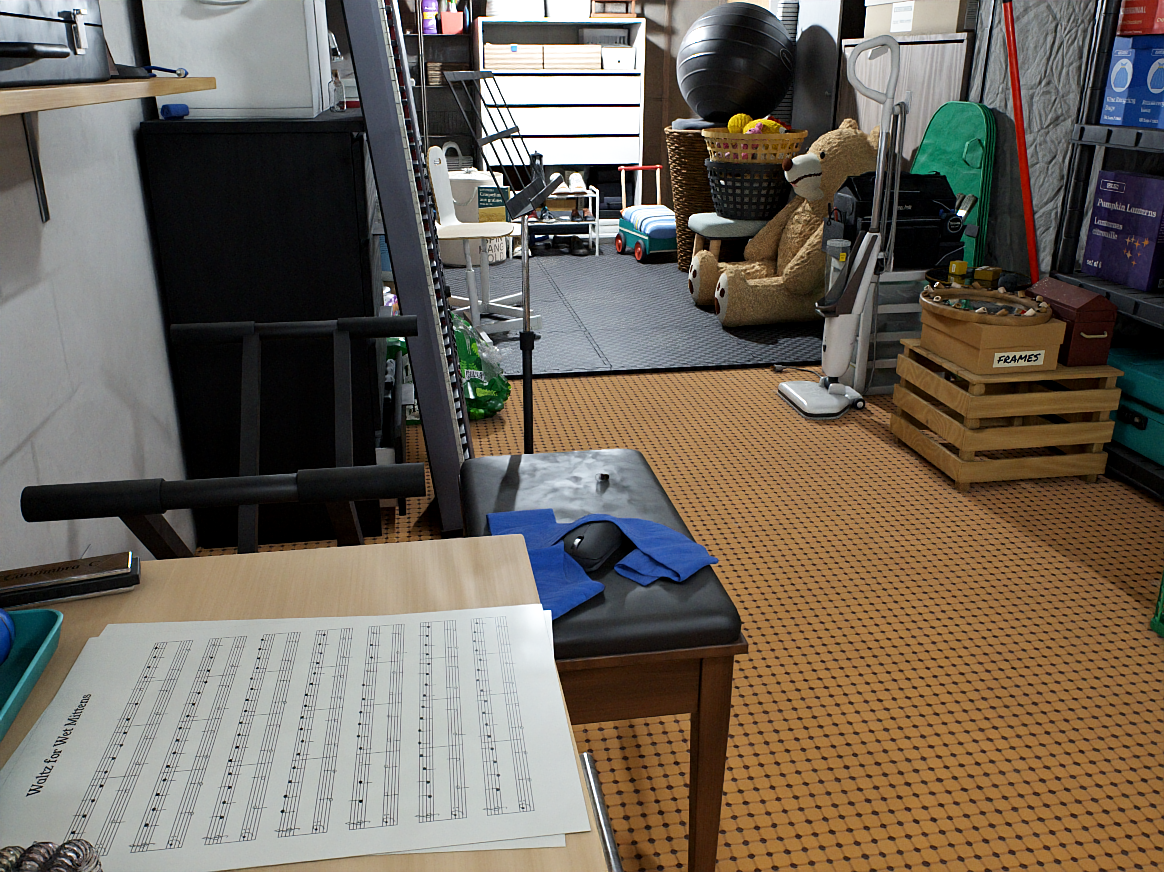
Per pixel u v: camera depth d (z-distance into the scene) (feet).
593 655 3.879
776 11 19.068
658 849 4.926
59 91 2.880
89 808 1.486
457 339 10.782
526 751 1.609
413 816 1.470
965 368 8.931
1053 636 6.766
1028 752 5.625
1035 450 10.031
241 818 1.466
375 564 2.216
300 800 1.502
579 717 4.027
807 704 6.043
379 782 1.540
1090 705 6.038
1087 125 9.258
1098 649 6.617
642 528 4.610
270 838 1.428
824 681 6.269
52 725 1.672
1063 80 10.751
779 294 14.313
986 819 5.125
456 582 2.140
